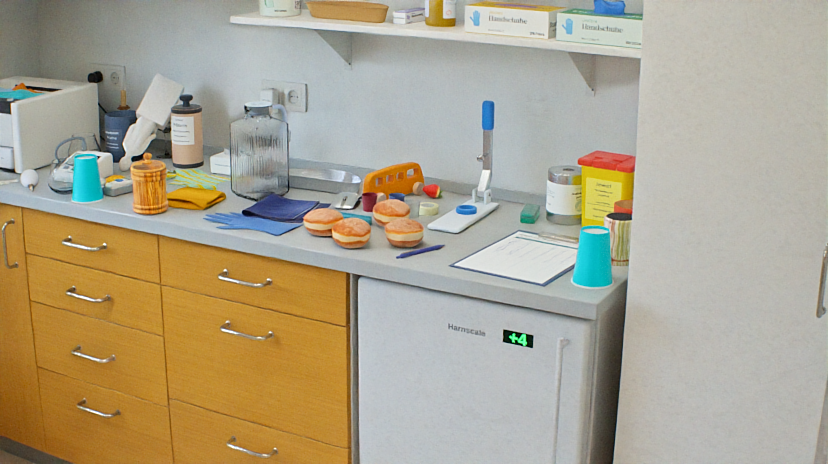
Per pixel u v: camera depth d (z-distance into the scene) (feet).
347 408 9.165
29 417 11.115
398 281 8.536
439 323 8.561
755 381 7.716
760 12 7.096
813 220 7.262
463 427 8.689
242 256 9.276
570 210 9.463
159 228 9.519
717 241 7.612
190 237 9.380
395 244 8.849
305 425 9.407
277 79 11.094
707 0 7.241
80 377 10.580
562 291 8.040
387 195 10.057
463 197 10.255
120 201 10.026
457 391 8.635
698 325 7.820
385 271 8.567
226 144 11.576
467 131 10.282
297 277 9.067
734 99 7.321
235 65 11.288
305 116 11.047
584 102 9.698
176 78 11.677
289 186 10.470
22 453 11.672
